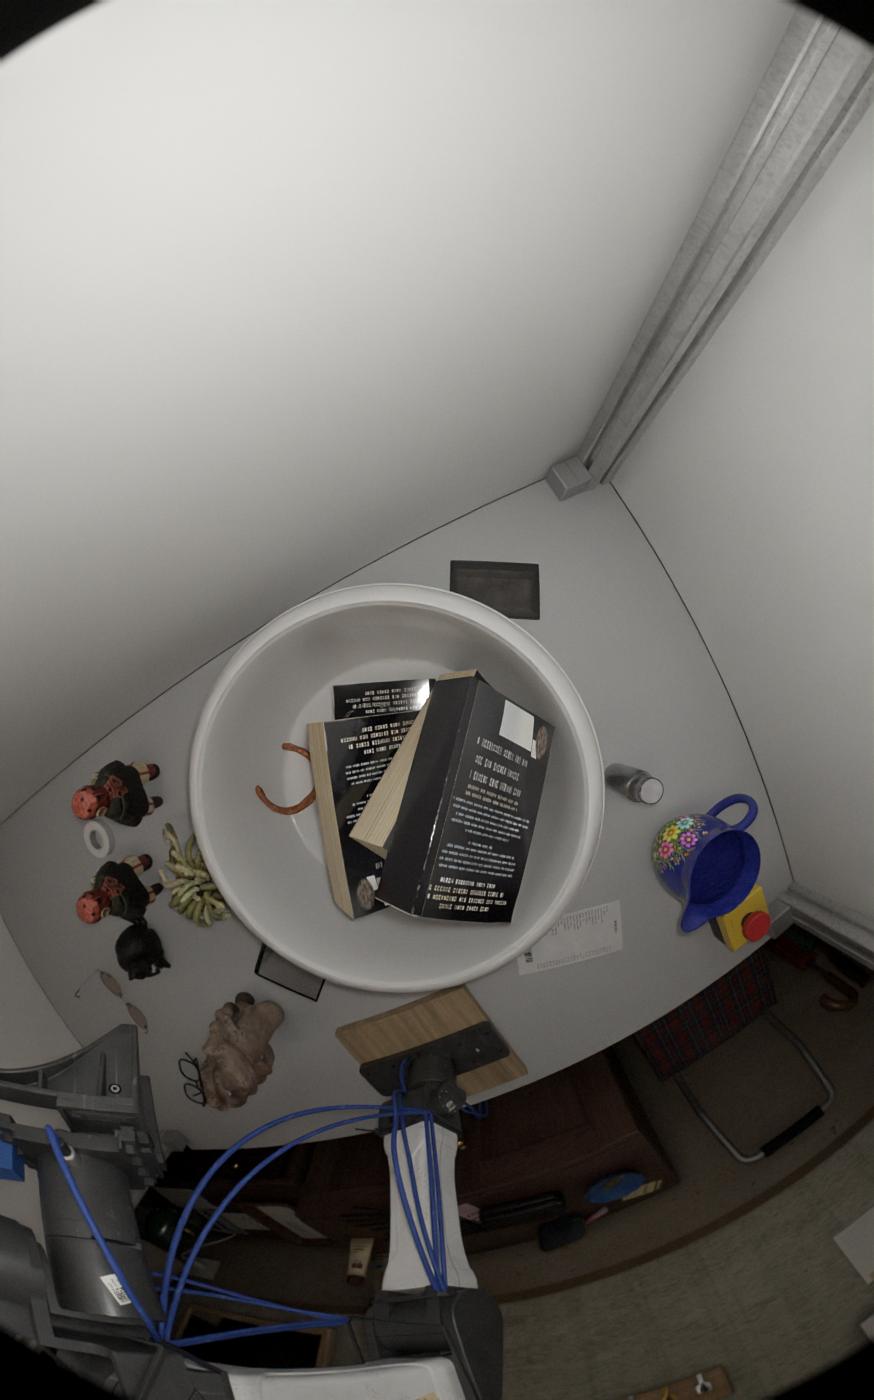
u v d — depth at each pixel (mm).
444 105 59
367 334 182
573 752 365
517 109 64
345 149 72
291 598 474
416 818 301
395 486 363
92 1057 149
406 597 355
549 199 121
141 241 72
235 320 134
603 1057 664
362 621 396
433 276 158
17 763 372
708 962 484
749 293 173
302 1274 389
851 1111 337
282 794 486
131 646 348
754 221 107
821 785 375
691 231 147
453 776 300
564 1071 683
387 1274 137
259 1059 385
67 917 485
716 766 494
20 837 489
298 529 346
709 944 485
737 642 434
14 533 151
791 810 448
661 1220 364
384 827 320
